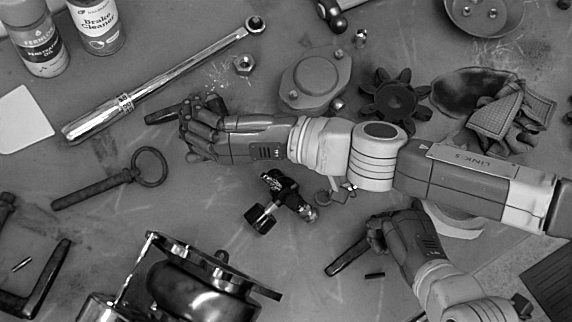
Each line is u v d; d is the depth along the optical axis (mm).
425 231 926
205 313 850
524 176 801
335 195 952
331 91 1070
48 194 1057
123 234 1044
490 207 807
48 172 1070
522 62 1197
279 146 878
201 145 902
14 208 1029
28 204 1050
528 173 807
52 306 1000
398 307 1033
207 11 1190
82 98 1117
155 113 1096
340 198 952
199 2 1195
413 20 1211
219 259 981
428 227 935
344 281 1041
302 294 1030
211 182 1082
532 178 798
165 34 1168
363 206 1085
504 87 1116
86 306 920
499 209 803
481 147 1135
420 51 1190
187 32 1173
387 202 1090
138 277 1023
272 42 1177
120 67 1141
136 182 1074
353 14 1207
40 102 1110
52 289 1008
